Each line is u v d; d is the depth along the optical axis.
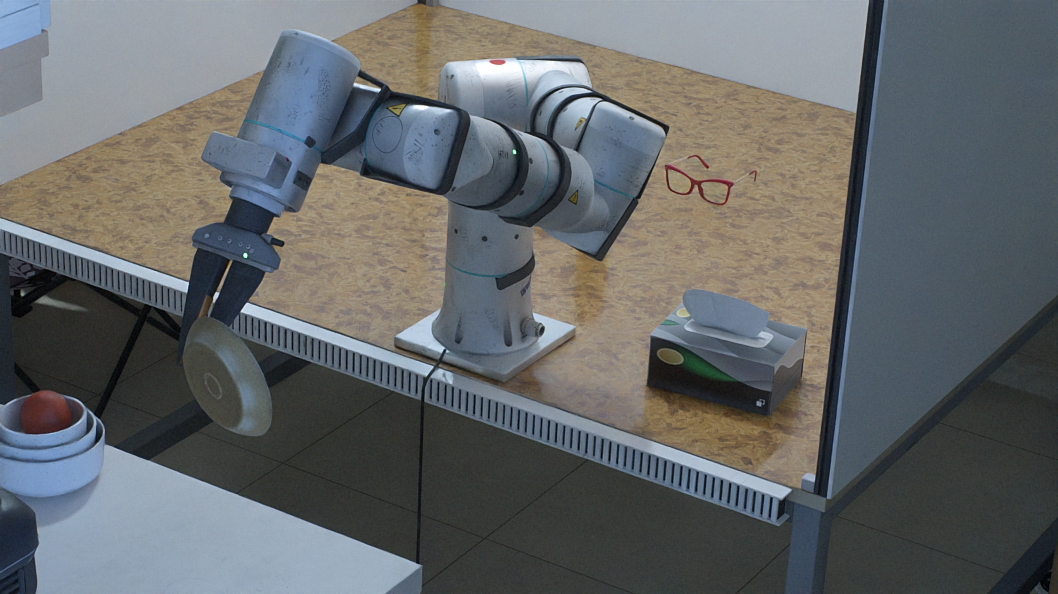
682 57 4.731
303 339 3.676
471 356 3.586
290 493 4.847
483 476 4.941
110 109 4.283
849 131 4.484
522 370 3.587
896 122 3.116
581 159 3.034
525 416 3.497
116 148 4.261
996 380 5.411
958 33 3.212
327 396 5.213
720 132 4.452
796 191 4.225
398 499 4.845
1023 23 3.412
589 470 4.981
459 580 4.592
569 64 3.485
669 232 4.048
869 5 3.000
